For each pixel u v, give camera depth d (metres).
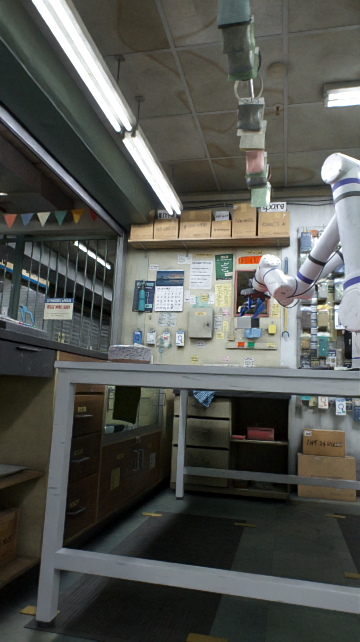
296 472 3.697
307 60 2.549
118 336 4.159
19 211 4.690
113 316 4.169
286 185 4.062
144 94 2.909
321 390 1.348
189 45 2.480
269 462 3.723
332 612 1.616
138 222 4.090
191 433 3.421
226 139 3.379
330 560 2.134
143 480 2.995
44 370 1.760
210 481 3.333
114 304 4.190
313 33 2.355
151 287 4.234
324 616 1.583
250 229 3.884
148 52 2.542
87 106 2.842
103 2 2.230
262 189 3.335
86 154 2.938
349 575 1.952
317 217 4.001
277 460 3.712
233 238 3.893
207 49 2.503
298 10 2.222
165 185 3.451
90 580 1.779
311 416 3.742
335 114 3.021
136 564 1.385
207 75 2.708
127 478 2.693
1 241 4.719
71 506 1.990
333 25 2.301
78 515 2.059
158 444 3.336
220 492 3.322
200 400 3.396
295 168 3.759
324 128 3.183
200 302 4.107
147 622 1.477
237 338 3.981
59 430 1.511
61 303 4.453
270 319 3.946
